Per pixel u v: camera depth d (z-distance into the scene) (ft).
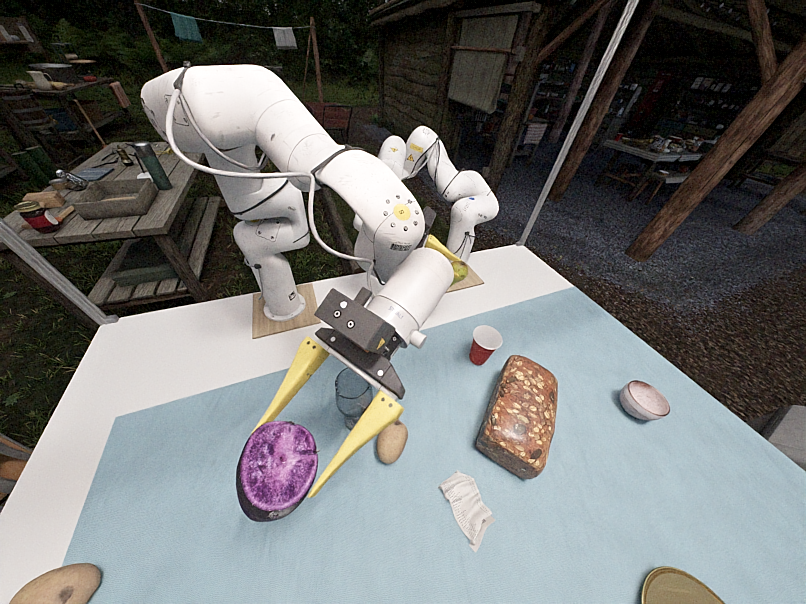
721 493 1.853
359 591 1.369
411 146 2.851
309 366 0.992
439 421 2.051
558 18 21.867
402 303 1.014
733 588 1.498
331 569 1.418
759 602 1.464
